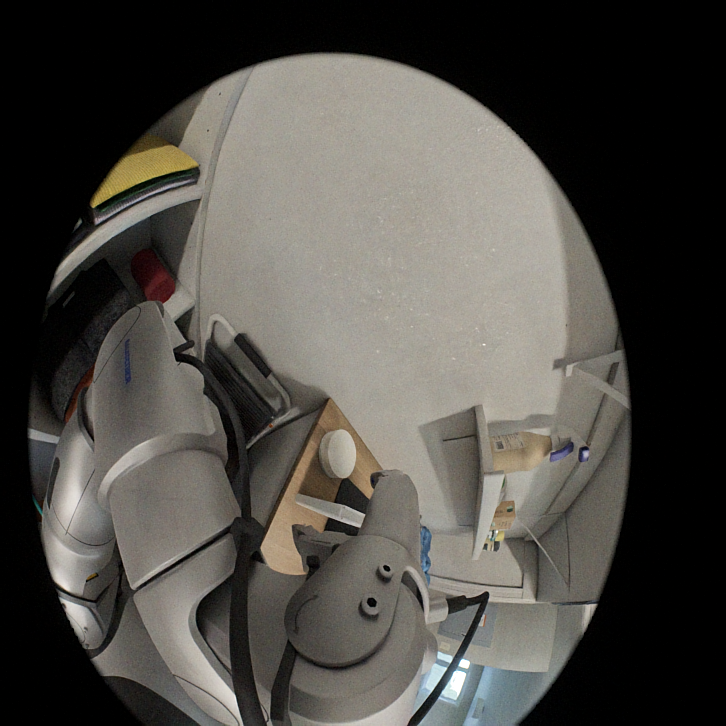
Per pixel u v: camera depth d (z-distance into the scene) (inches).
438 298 6.83
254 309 13.18
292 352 15.32
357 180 4.23
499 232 2.63
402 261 6.50
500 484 6.50
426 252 5.54
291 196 5.58
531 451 5.51
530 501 10.78
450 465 15.44
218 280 11.76
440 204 3.52
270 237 7.87
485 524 10.28
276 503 12.41
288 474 14.84
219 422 2.50
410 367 10.87
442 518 25.86
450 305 6.68
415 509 3.58
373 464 21.15
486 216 2.58
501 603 26.17
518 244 2.26
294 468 13.66
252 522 2.01
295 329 13.19
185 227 6.84
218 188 4.98
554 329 2.82
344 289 9.17
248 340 16.72
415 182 3.32
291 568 11.55
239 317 14.62
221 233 7.97
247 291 11.89
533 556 12.21
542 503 9.42
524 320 4.16
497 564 18.54
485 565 20.64
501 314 5.02
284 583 2.08
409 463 19.00
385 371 12.22
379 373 12.63
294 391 19.79
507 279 3.73
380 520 3.38
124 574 2.90
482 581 19.29
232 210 6.47
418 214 4.40
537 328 3.72
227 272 10.85
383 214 5.14
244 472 2.28
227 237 8.23
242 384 19.64
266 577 2.10
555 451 3.99
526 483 9.99
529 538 14.17
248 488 2.21
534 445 5.45
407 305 8.09
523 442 6.27
